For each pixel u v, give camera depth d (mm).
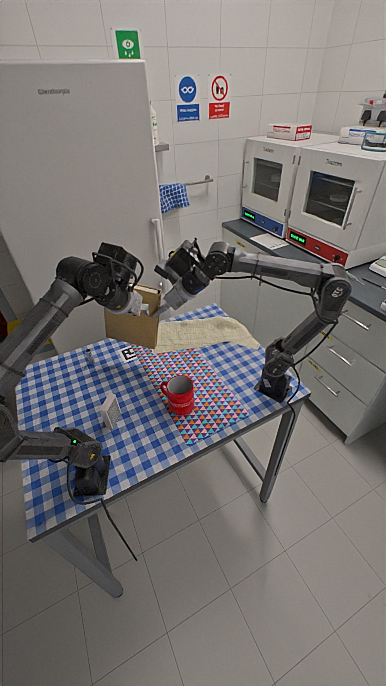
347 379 1532
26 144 894
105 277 526
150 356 1075
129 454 789
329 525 1427
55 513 683
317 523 1436
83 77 865
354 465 1647
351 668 1076
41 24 1198
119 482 733
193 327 1197
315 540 1382
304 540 1384
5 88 807
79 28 1252
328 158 1370
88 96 895
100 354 1095
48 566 1340
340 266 675
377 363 1336
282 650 1117
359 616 1181
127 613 1210
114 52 1342
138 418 875
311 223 1579
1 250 1597
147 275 1348
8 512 1521
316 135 1791
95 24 1266
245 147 1879
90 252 1170
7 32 1170
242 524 1443
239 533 1414
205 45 1481
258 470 1423
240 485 1585
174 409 863
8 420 439
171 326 1203
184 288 746
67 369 1041
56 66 827
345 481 1582
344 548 1355
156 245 1281
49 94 853
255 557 1340
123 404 916
